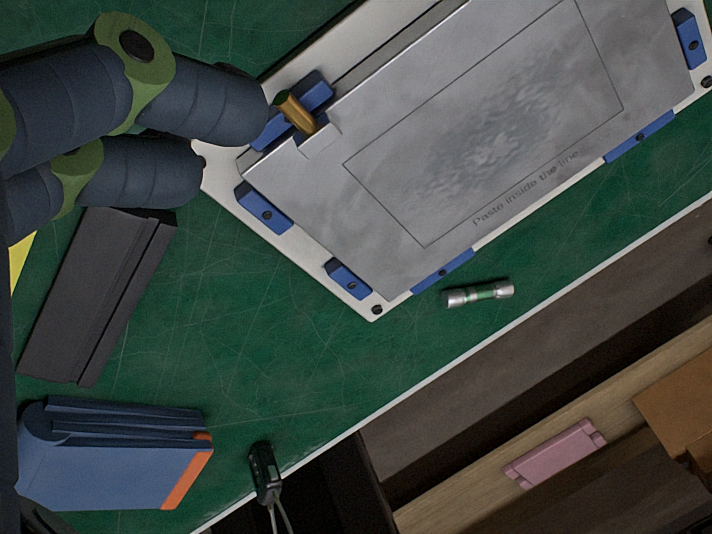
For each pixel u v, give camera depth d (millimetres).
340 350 578
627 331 2407
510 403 2484
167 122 135
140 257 437
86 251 425
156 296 477
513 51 407
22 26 337
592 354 2436
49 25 341
